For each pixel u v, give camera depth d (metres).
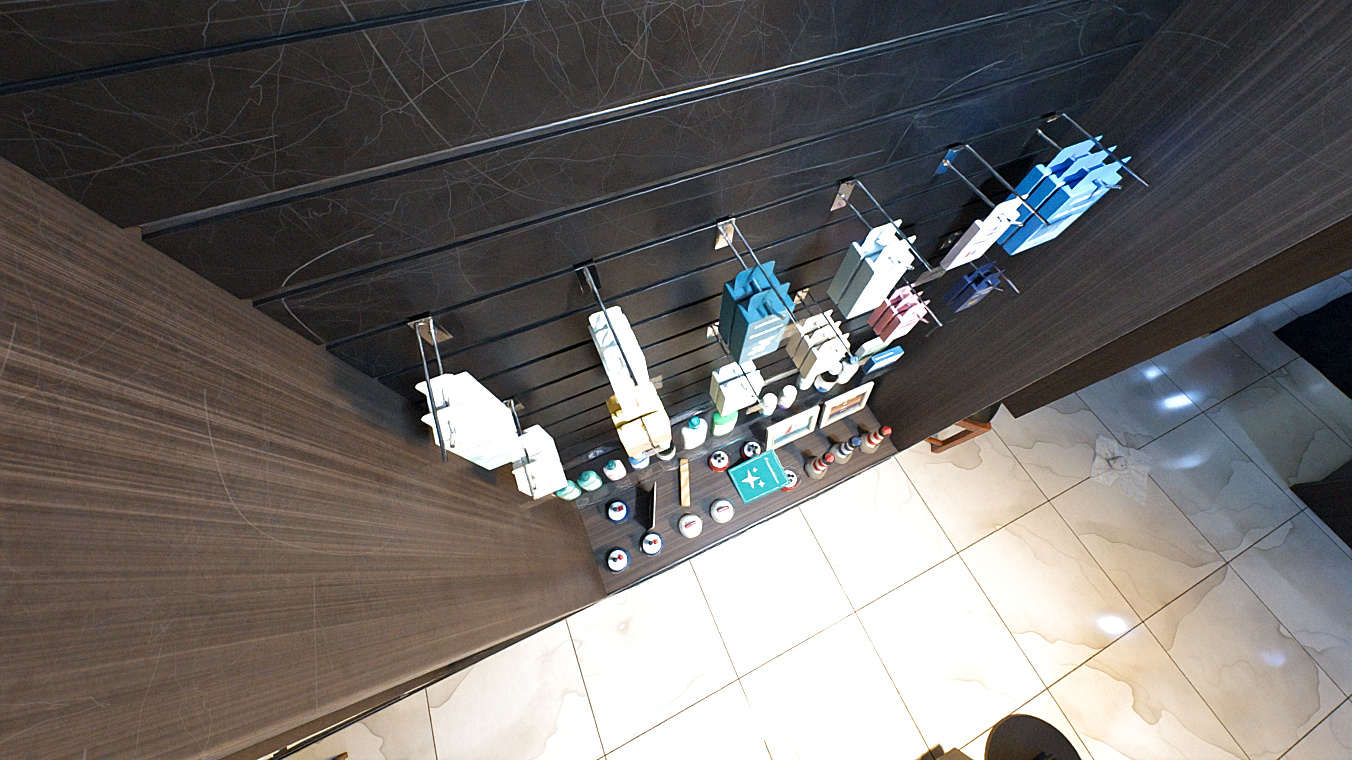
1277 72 0.471
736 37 0.323
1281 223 0.508
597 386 0.738
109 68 0.211
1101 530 2.039
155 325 0.260
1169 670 1.801
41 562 0.175
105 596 0.189
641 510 1.333
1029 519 2.050
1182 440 2.252
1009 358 0.915
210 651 0.220
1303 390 2.408
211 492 0.253
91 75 0.209
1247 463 2.209
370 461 0.411
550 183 0.361
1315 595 1.947
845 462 1.410
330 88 0.248
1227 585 1.952
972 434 1.876
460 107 0.285
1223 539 2.040
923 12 0.373
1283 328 2.584
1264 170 0.505
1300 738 1.715
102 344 0.228
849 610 1.857
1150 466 2.170
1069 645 1.828
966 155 0.600
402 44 0.245
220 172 0.260
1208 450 2.233
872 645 1.803
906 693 1.735
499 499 0.704
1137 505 2.096
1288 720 1.739
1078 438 2.237
